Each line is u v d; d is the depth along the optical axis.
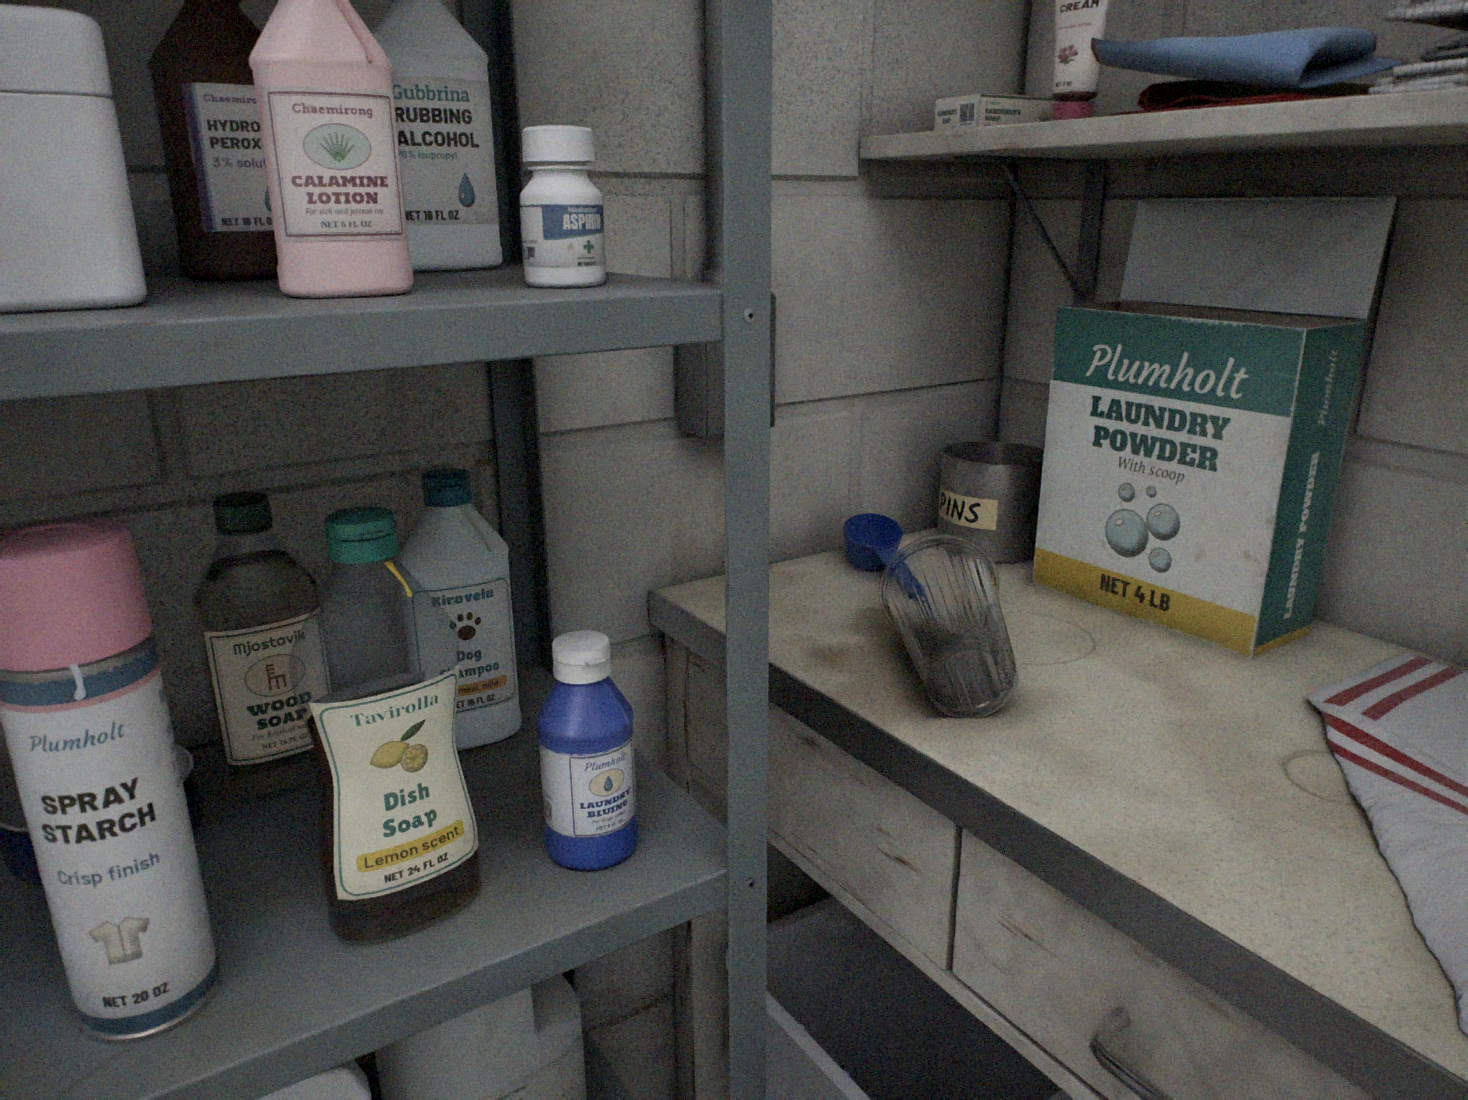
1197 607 0.833
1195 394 0.801
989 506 1.007
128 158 0.656
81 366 0.379
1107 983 0.588
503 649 0.758
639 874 0.623
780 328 0.963
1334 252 0.787
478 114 0.662
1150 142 0.712
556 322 0.476
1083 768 0.650
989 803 0.620
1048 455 0.927
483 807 0.693
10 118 0.397
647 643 0.980
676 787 0.716
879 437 1.065
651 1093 1.136
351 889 0.545
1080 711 0.724
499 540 0.742
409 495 0.813
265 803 0.698
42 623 0.430
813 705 0.760
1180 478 0.825
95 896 0.471
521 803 0.697
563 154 0.512
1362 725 0.675
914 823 0.712
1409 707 0.724
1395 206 0.783
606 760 0.604
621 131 0.829
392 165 0.477
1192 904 0.523
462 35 0.648
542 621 0.889
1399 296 0.787
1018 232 1.082
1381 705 0.727
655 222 0.866
